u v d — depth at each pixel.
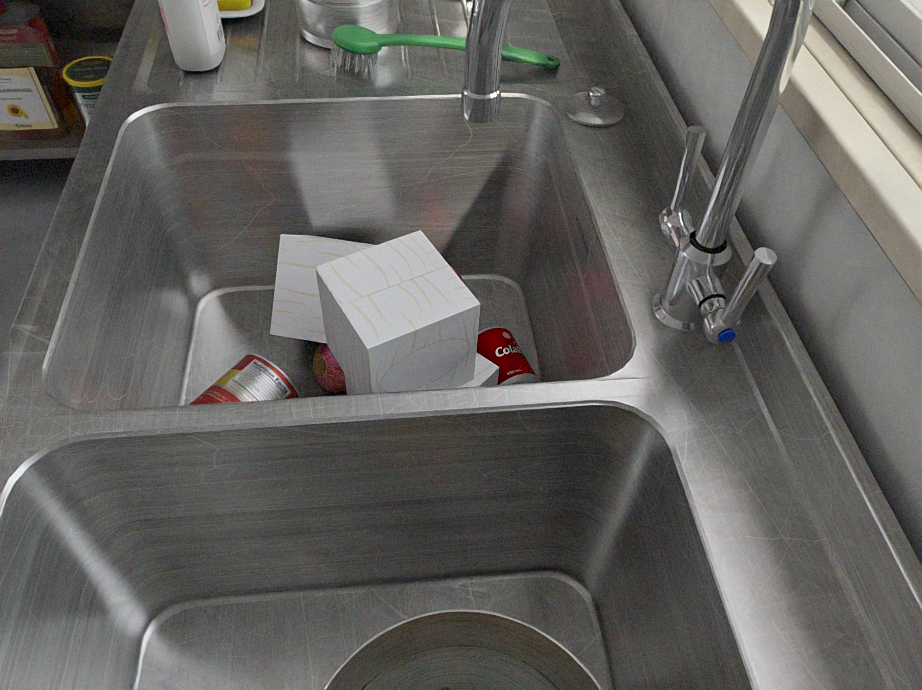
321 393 0.938
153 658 0.724
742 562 0.506
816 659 0.466
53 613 0.575
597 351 0.738
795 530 0.523
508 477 0.657
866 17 0.562
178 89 0.877
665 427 0.577
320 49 0.948
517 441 0.618
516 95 0.884
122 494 0.613
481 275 1.084
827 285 0.556
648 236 0.723
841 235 0.535
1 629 0.504
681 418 0.583
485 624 0.664
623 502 0.660
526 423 0.601
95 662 0.638
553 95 0.883
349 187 0.952
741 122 0.509
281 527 0.677
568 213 0.824
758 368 0.601
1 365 0.594
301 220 0.982
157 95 0.856
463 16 1.018
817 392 0.527
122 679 0.689
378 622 0.754
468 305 0.716
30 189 2.145
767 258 0.506
